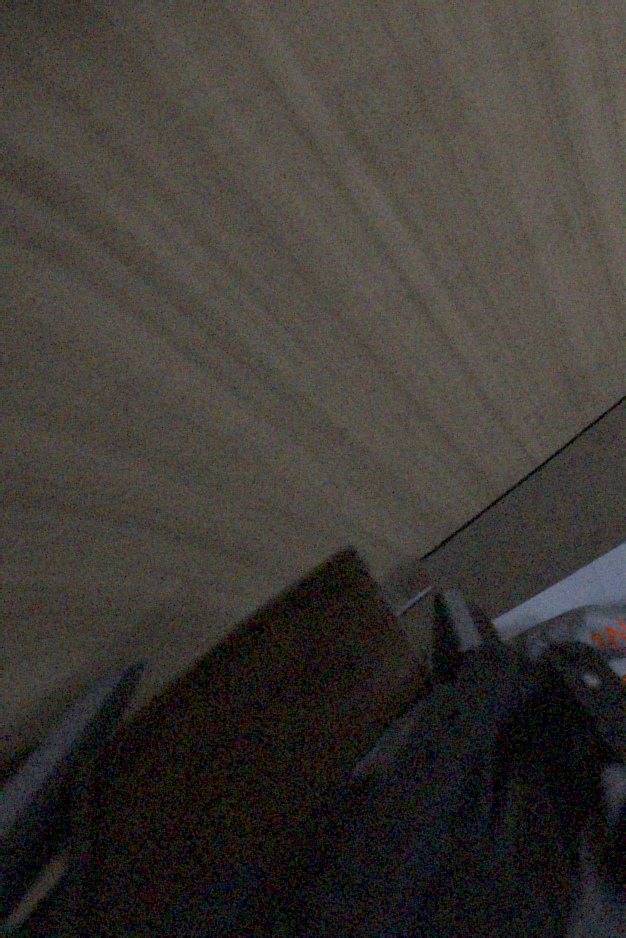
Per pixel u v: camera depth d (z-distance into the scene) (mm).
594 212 300
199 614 280
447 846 105
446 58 209
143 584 250
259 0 165
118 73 154
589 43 243
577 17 233
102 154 161
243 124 180
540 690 143
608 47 250
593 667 144
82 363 187
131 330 191
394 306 254
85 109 154
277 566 296
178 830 138
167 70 160
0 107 146
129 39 152
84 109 154
